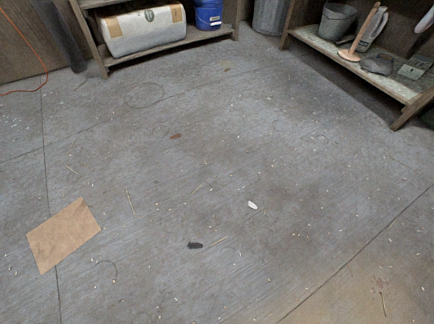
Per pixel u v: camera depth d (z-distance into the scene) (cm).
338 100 129.4
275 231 81.2
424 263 73.5
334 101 128.7
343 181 94.4
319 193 90.8
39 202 86.3
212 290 68.9
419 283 69.7
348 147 106.5
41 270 70.5
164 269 72.6
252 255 75.9
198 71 144.6
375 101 130.3
